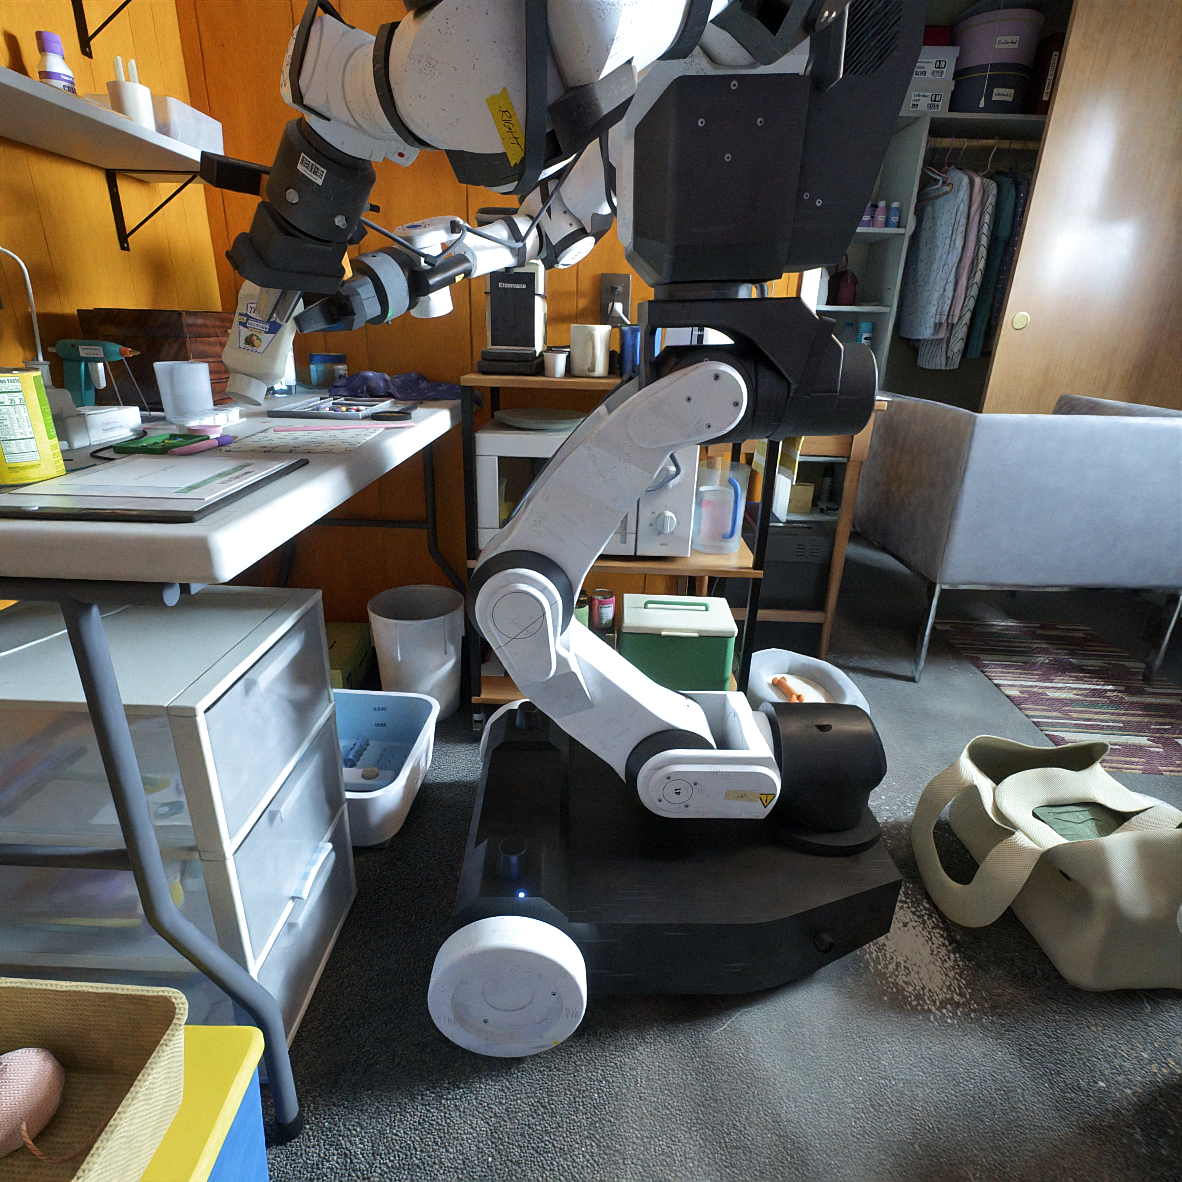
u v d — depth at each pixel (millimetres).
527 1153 788
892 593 2511
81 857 652
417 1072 868
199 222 1507
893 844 1280
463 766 1465
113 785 614
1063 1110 849
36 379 637
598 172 1023
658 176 690
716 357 786
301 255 712
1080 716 1726
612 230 1527
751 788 966
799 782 994
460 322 1605
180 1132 581
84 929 820
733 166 677
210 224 1543
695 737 979
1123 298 2407
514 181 470
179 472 677
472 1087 853
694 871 974
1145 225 2324
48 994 594
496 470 1345
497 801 1069
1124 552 1719
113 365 1095
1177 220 2316
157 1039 602
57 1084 572
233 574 540
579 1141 801
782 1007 966
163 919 675
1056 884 1070
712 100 648
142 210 1321
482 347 1624
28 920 828
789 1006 968
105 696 584
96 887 841
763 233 709
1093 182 2282
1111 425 1615
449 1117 821
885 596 2480
